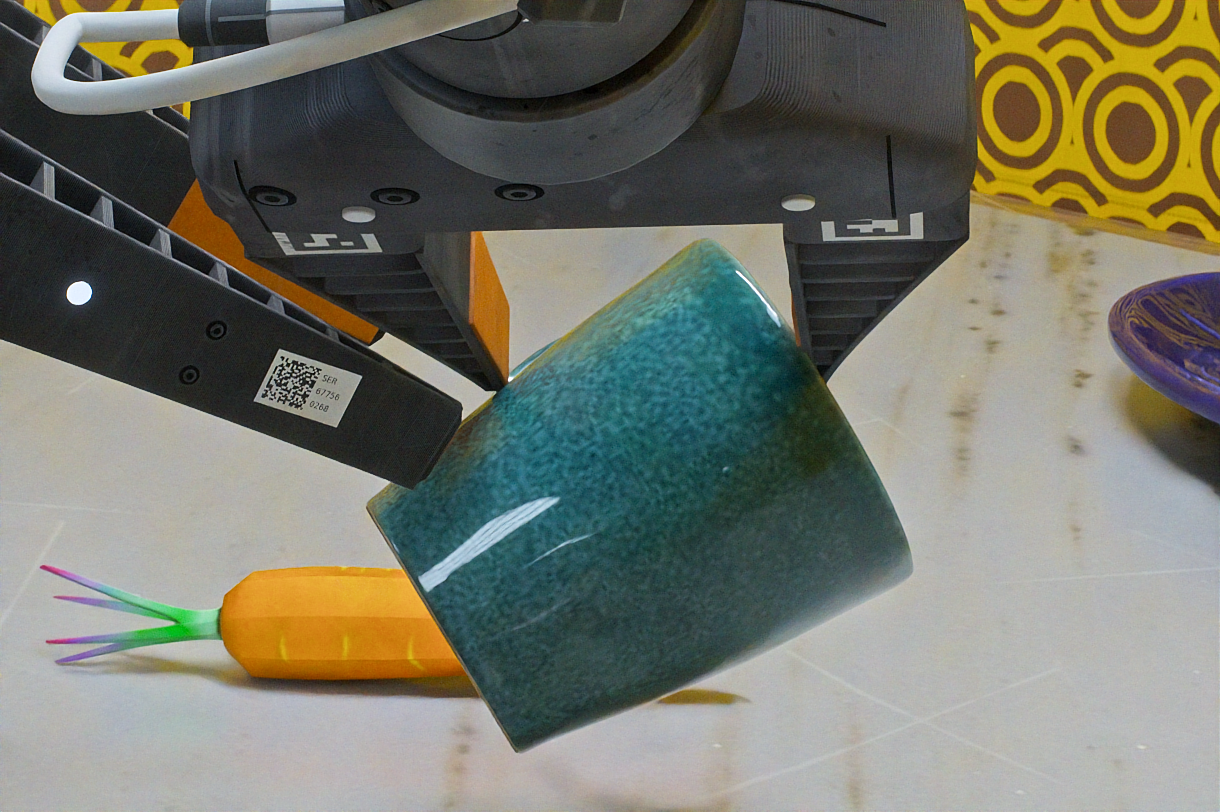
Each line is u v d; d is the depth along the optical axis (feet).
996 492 3.380
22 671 2.867
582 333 2.274
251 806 2.579
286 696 2.813
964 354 3.909
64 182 2.076
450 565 2.203
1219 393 3.519
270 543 3.215
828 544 2.210
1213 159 4.479
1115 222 4.613
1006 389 3.760
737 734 2.731
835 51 1.711
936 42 1.760
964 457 3.500
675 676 2.255
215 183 1.796
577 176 1.669
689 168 1.737
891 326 4.036
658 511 2.185
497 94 1.581
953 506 3.334
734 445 2.182
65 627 2.978
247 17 1.715
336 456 2.149
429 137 1.673
